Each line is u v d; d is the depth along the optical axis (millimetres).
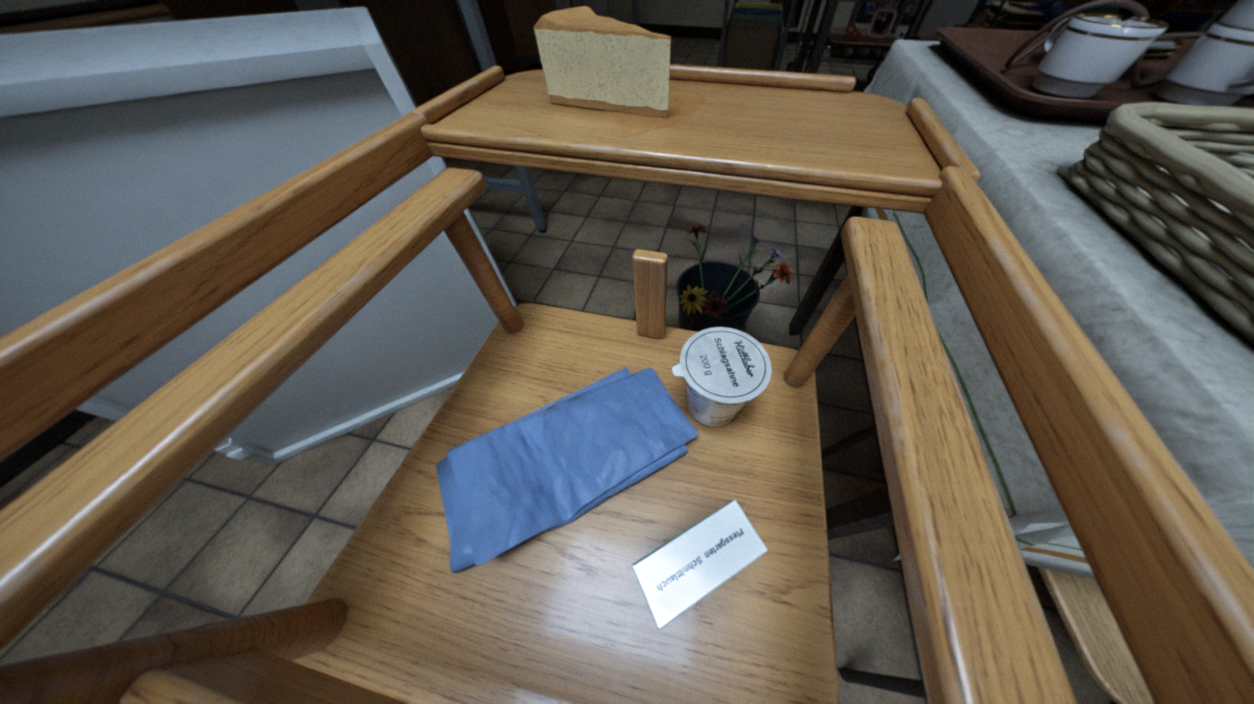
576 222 1530
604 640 217
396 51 1976
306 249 594
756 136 272
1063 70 369
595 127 281
